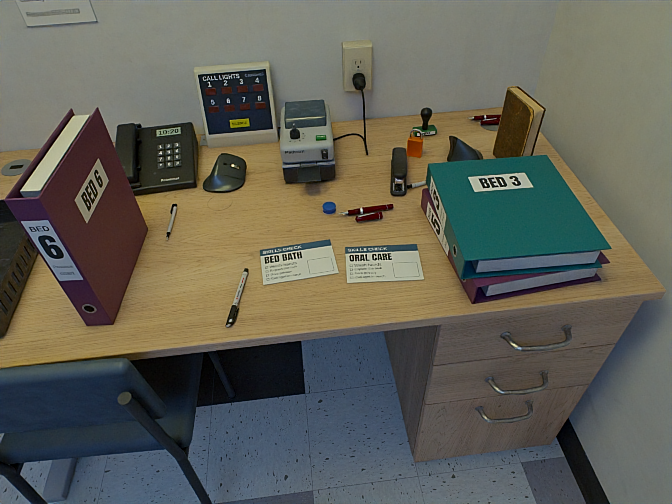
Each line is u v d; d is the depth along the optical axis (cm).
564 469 139.7
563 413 127.7
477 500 134.6
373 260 98.2
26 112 126.8
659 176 94.9
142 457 146.2
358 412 154.2
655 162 95.5
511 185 98.3
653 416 103.9
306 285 94.4
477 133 131.1
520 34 127.5
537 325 97.1
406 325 88.5
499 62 132.3
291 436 149.3
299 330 86.8
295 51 123.8
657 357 100.8
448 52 128.6
